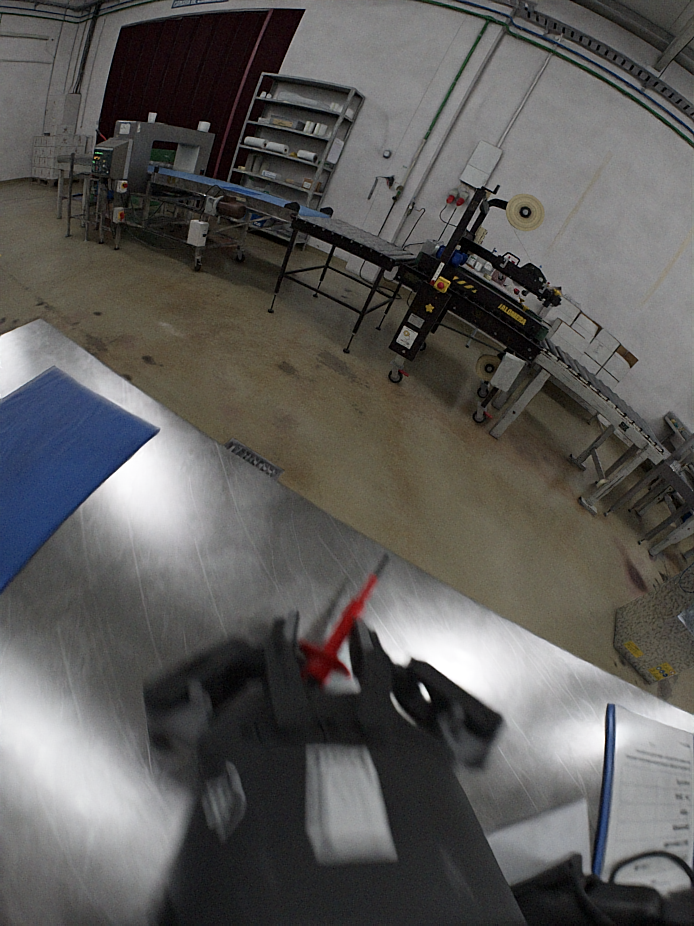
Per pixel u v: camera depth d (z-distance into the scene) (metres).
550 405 3.508
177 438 0.254
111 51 2.195
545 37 1.381
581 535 2.009
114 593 0.163
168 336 1.715
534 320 1.793
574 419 3.625
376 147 2.839
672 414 3.288
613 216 2.431
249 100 2.754
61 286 1.669
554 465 2.503
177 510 0.216
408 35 1.797
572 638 1.386
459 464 1.940
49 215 2.509
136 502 0.206
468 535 1.582
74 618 0.143
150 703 0.085
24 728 0.093
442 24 1.603
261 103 2.761
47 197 3.016
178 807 0.105
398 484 1.626
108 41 2.038
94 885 0.057
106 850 0.074
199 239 2.167
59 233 2.227
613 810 0.150
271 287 2.673
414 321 1.935
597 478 2.777
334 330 2.495
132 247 2.419
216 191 1.979
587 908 0.057
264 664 0.136
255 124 2.879
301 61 2.267
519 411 2.154
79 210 2.846
